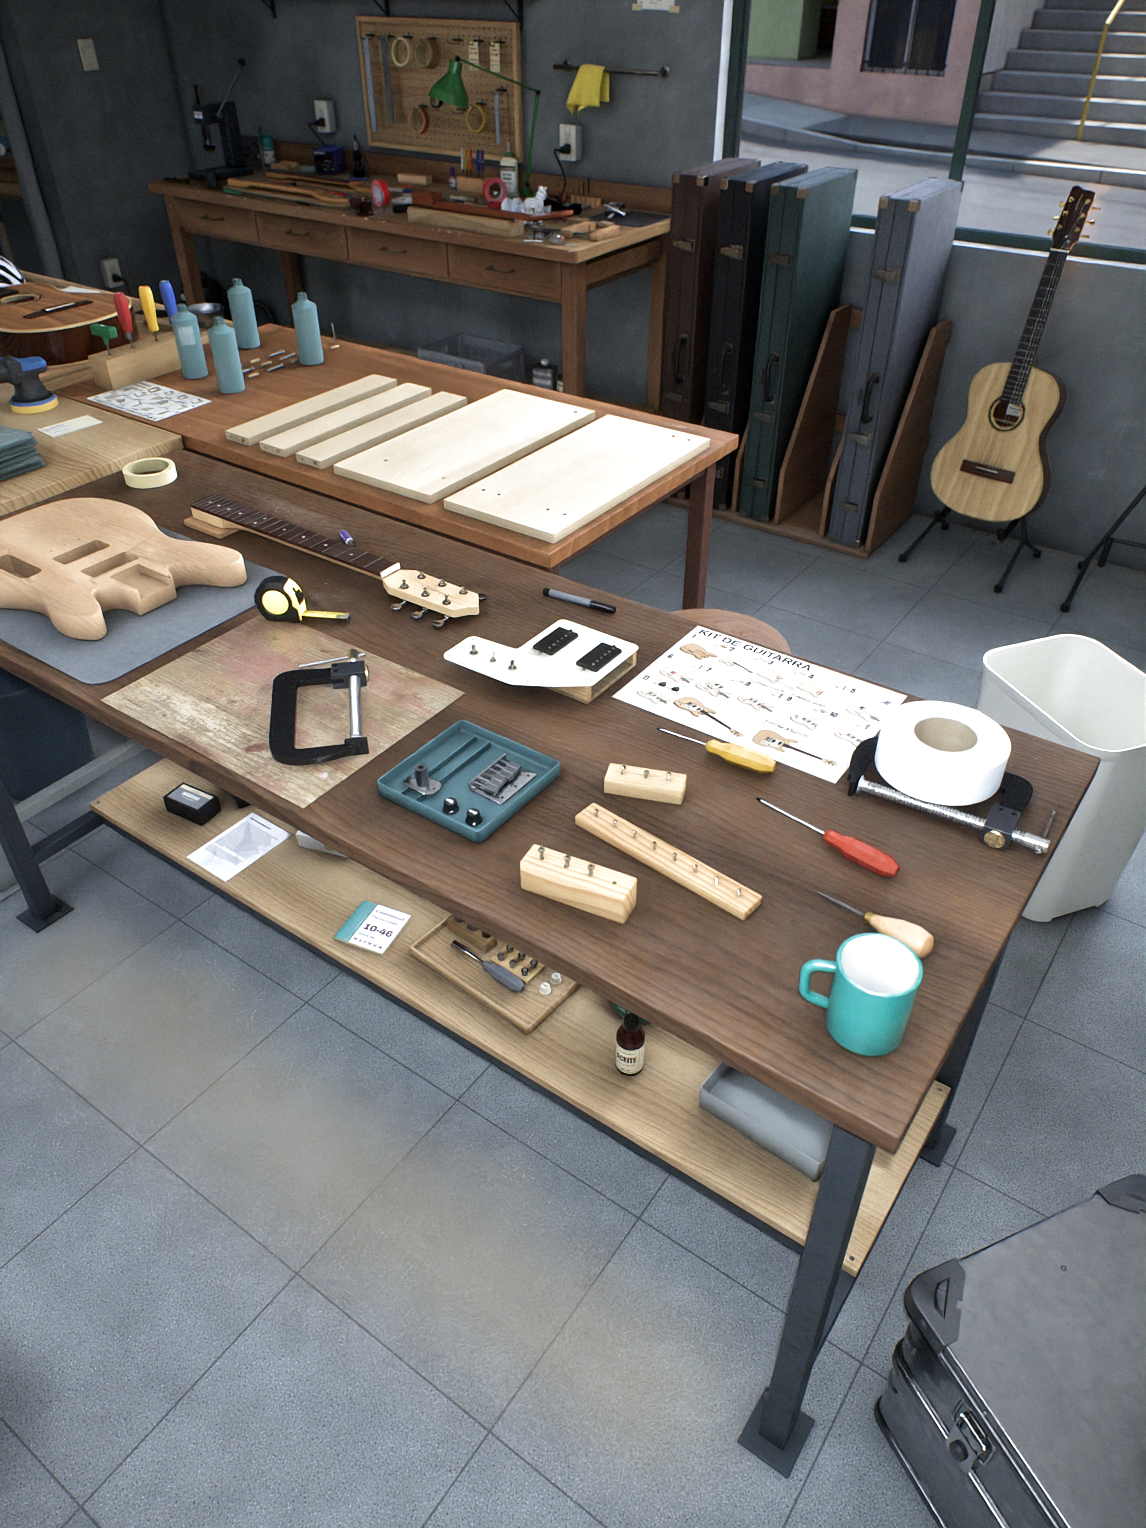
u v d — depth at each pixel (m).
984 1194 1.849
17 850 2.248
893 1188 1.655
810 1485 1.503
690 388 3.812
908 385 3.570
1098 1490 1.193
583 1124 1.961
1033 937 2.321
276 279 5.349
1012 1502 1.278
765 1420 1.514
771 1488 1.501
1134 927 2.343
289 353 2.824
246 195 4.258
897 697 1.542
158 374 2.680
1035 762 1.421
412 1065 2.064
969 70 3.265
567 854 1.282
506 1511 1.480
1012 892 1.229
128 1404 1.590
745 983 1.124
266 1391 1.603
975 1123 1.959
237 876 2.210
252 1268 1.751
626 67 3.807
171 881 2.469
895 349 3.351
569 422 2.367
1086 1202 1.463
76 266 5.009
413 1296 1.714
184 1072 2.054
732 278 3.517
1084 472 3.591
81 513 1.933
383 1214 1.824
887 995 0.992
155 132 5.083
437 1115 1.977
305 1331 1.672
